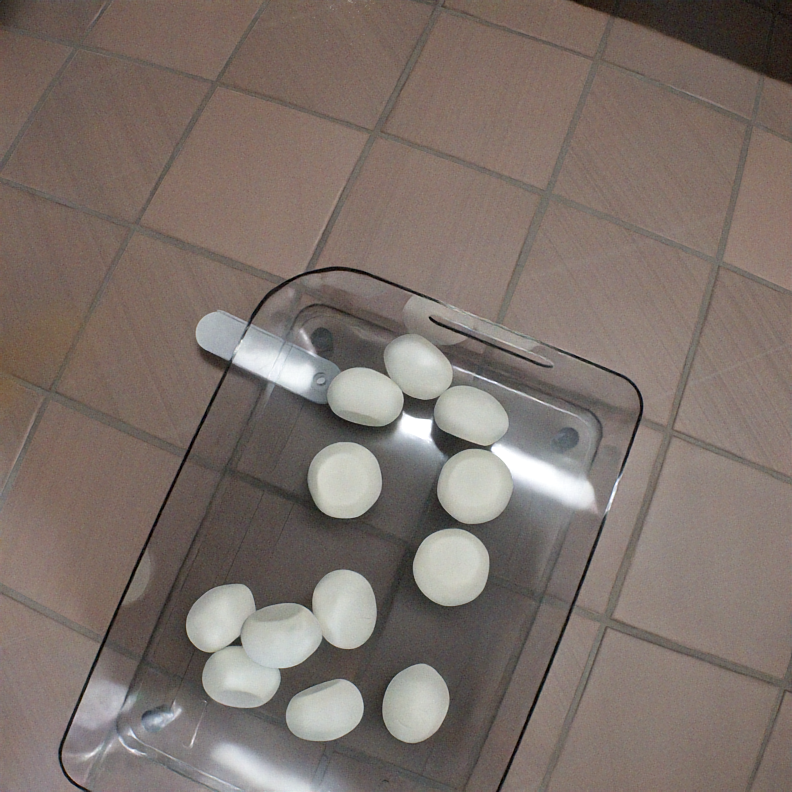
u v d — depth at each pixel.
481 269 0.787
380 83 0.839
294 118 0.826
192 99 0.833
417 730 0.575
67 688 0.683
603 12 0.871
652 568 0.719
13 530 0.718
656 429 0.753
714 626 0.706
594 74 0.850
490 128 0.827
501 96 0.838
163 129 0.823
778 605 0.711
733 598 0.713
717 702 0.689
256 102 0.831
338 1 0.867
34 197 0.802
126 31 0.857
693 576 0.717
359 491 0.638
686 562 0.721
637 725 0.684
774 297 0.787
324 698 0.583
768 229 0.807
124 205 0.800
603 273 0.790
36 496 0.727
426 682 0.588
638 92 0.845
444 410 0.638
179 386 0.754
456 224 0.799
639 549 0.723
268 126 0.824
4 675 0.683
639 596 0.713
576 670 0.697
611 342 0.772
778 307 0.784
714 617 0.708
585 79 0.847
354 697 0.596
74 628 0.698
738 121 0.840
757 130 0.837
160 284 0.779
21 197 0.802
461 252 0.791
